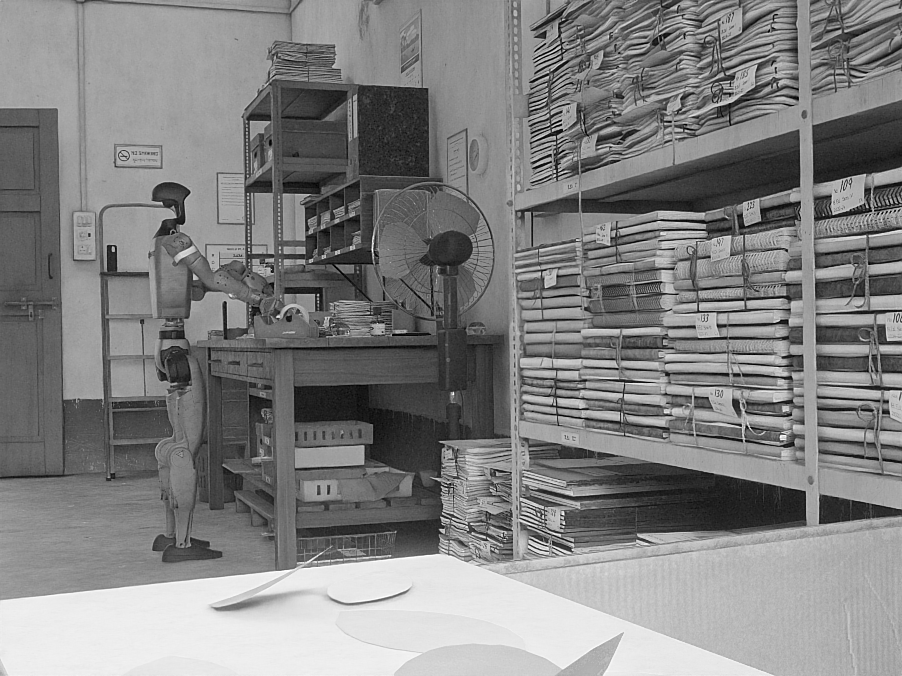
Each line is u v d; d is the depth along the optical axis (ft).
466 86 14.486
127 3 23.453
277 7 24.384
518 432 8.616
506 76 8.710
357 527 15.305
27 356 22.508
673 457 6.501
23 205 22.485
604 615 2.390
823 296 5.265
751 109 5.881
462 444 11.054
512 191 8.637
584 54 7.616
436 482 14.627
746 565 3.335
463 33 14.556
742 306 5.894
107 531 15.910
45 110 22.524
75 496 19.631
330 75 19.523
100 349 23.263
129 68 23.459
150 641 2.235
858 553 3.532
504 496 10.470
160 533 15.665
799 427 5.439
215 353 17.232
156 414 23.589
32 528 16.284
